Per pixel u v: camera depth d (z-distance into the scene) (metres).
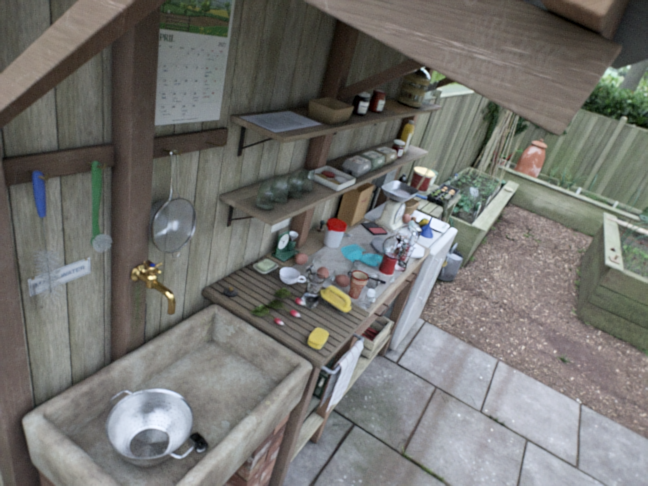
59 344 1.314
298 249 2.301
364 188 2.781
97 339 1.442
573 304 4.514
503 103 0.354
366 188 2.775
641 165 6.609
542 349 3.673
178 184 1.446
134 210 1.231
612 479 2.655
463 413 2.815
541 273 4.956
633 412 3.257
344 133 2.348
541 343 3.747
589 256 5.228
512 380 3.218
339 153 2.405
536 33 0.328
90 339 1.415
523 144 7.304
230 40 1.360
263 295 1.891
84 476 1.108
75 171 1.087
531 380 3.274
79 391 1.301
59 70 0.635
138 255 1.323
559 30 0.321
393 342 3.091
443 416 2.751
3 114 0.740
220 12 1.277
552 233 6.206
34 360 1.261
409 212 3.089
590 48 0.315
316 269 2.168
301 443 2.106
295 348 1.671
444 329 3.579
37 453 1.217
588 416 3.089
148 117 1.133
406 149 2.800
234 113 1.525
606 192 6.944
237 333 1.727
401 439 2.524
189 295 1.779
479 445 2.626
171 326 1.769
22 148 0.976
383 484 2.255
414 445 2.508
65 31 0.583
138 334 1.489
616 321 4.090
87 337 1.399
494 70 0.350
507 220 6.239
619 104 6.675
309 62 1.777
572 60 0.323
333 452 2.361
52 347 1.296
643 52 0.834
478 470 2.470
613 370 3.656
